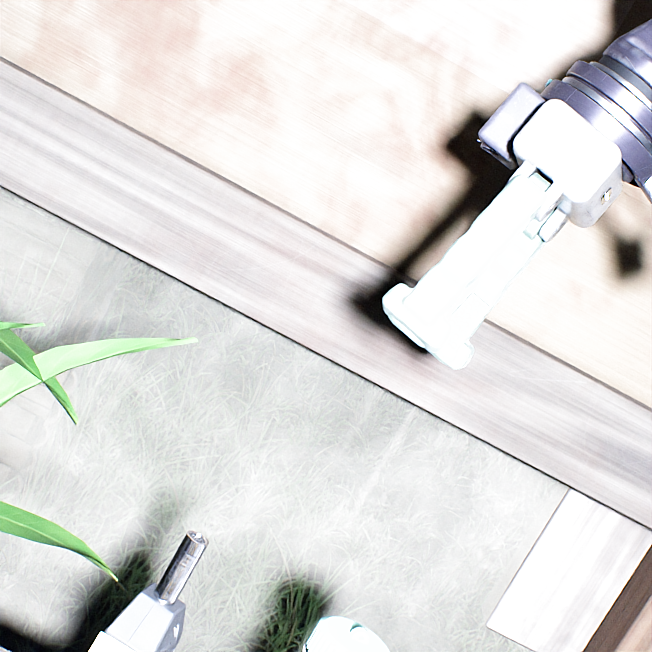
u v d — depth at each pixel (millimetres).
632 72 822
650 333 1067
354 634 852
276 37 1010
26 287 3846
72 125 1012
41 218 3798
